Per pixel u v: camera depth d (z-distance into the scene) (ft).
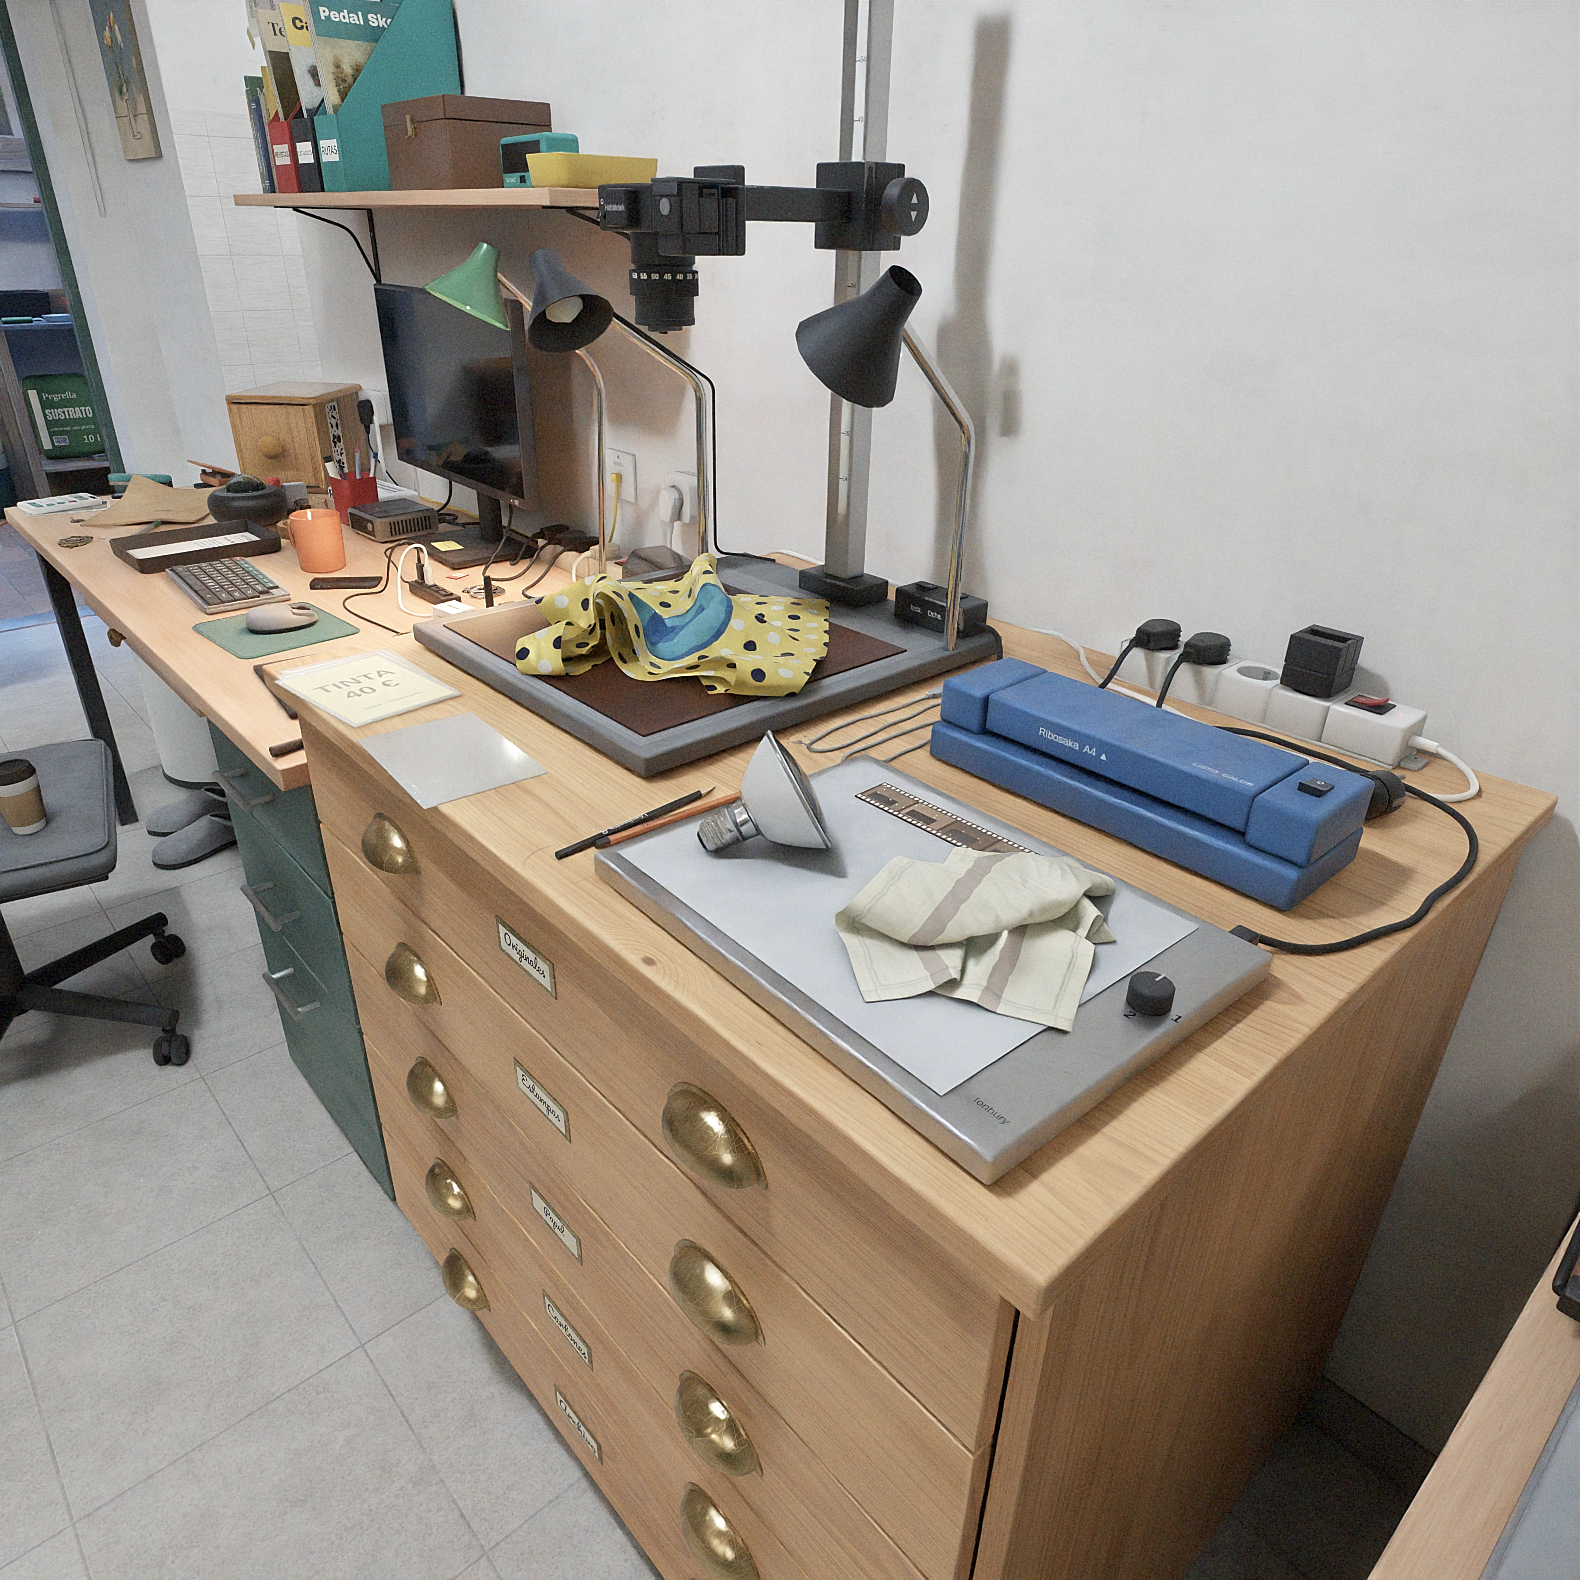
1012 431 4.079
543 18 5.419
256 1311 4.750
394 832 3.322
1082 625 4.100
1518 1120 3.430
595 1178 2.961
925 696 3.559
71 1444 4.224
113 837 5.526
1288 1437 4.328
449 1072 3.691
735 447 5.289
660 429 5.694
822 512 4.969
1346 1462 4.244
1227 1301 2.616
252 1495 4.066
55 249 11.631
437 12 5.852
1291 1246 2.905
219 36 9.772
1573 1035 3.235
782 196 3.400
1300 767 2.617
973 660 3.830
